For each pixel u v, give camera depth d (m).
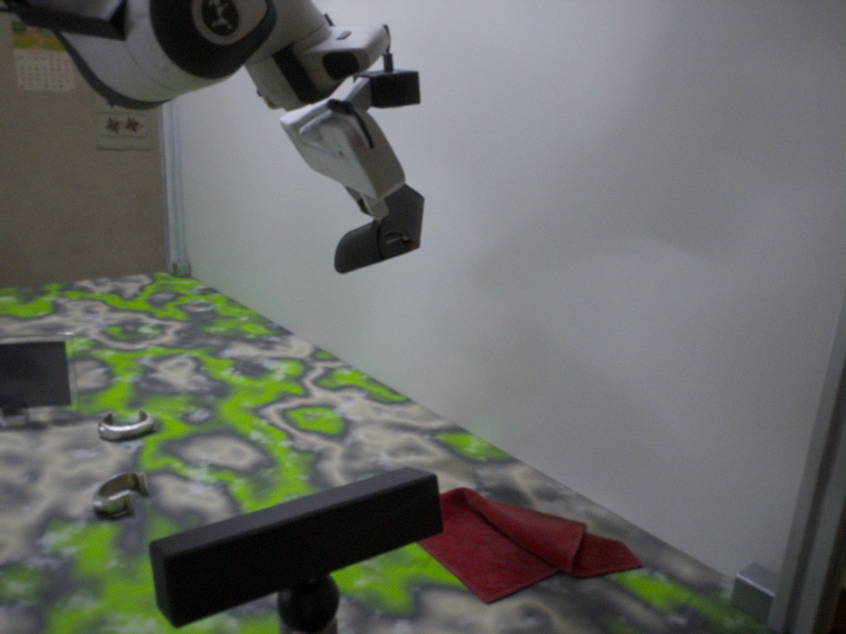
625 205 0.802
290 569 0.286
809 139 0.640
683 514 0.800
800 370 0.675
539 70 0.872
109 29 0.561
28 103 3.023
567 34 0.831
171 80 0.581
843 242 0.630
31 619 0.660
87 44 0.605
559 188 0.873
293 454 0.987
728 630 0.690
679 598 0.732
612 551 0.795
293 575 0.287
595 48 0.804
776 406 0.698
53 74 3.049
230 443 1.009
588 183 0.838
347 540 0.300
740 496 0.742
